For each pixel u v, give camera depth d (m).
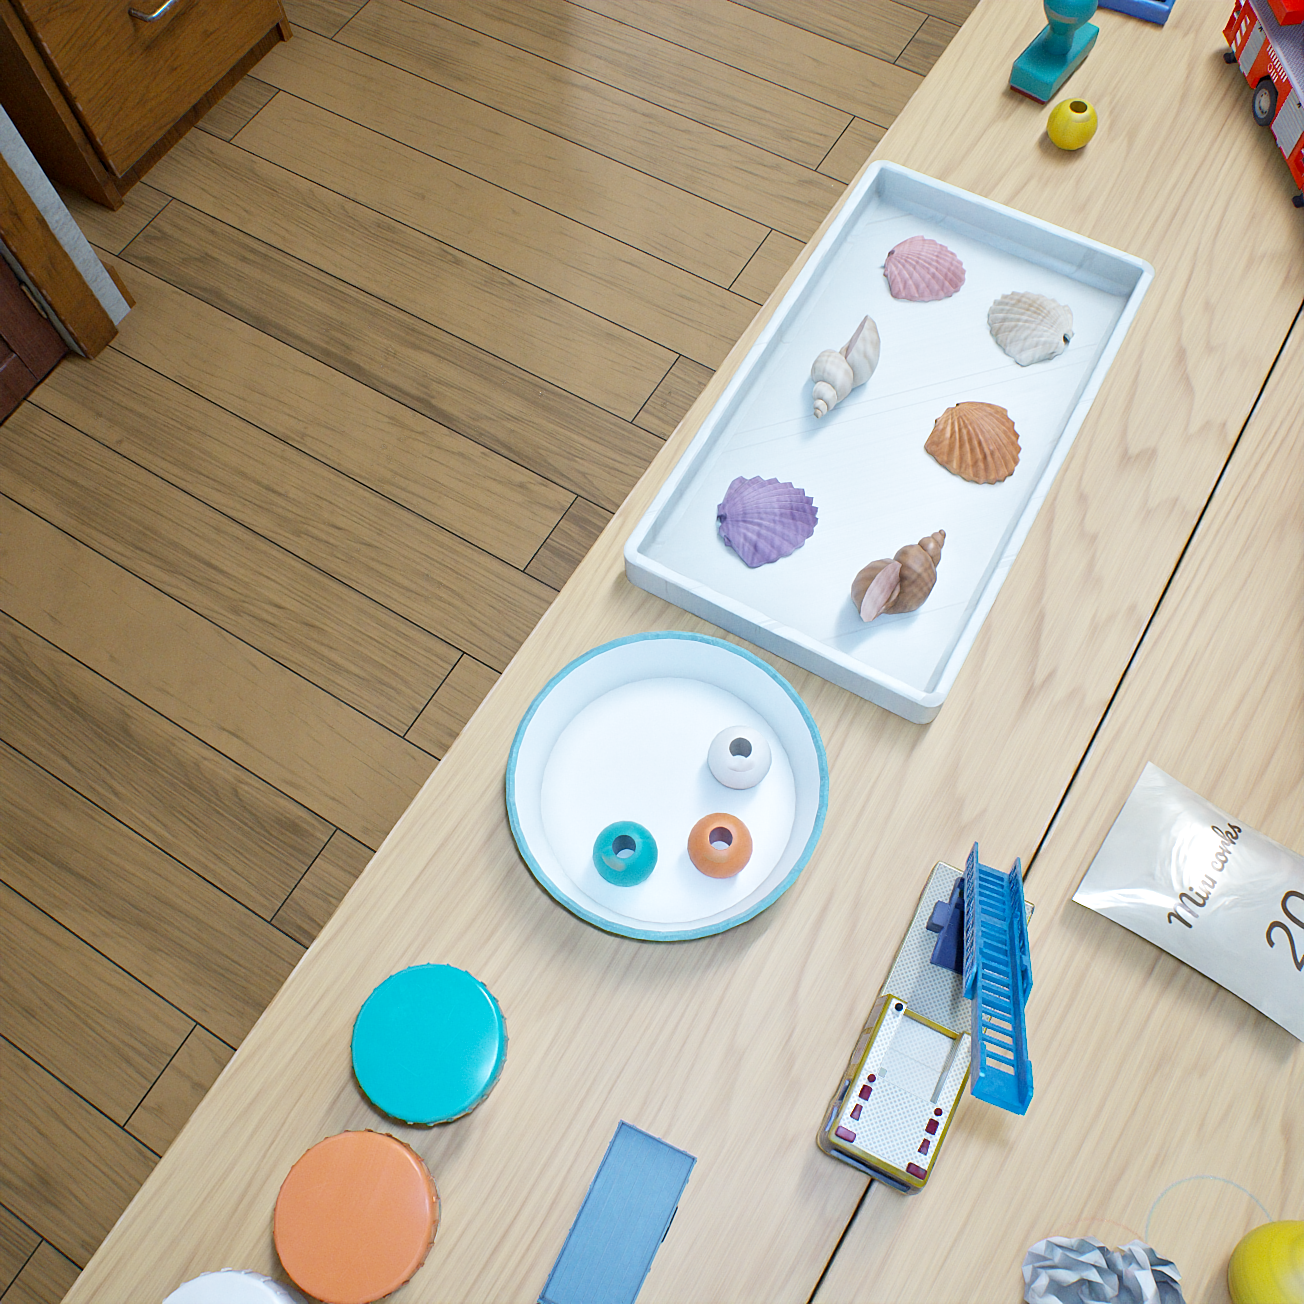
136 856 1.301
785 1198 0.455
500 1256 0.451
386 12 1.818
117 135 1.591
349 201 1.666
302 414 1.525
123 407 1.540
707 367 1.532
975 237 0.630
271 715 1.362
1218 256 0.628
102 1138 1.186
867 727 0.530
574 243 1.621
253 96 1.756
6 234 1.360
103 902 1.282
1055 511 0.570
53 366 1.571
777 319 0.588
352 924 0.503
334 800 1.320
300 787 1.327
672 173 1.666
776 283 1.583
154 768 1.341
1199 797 0.494
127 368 1.565
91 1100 1.201
